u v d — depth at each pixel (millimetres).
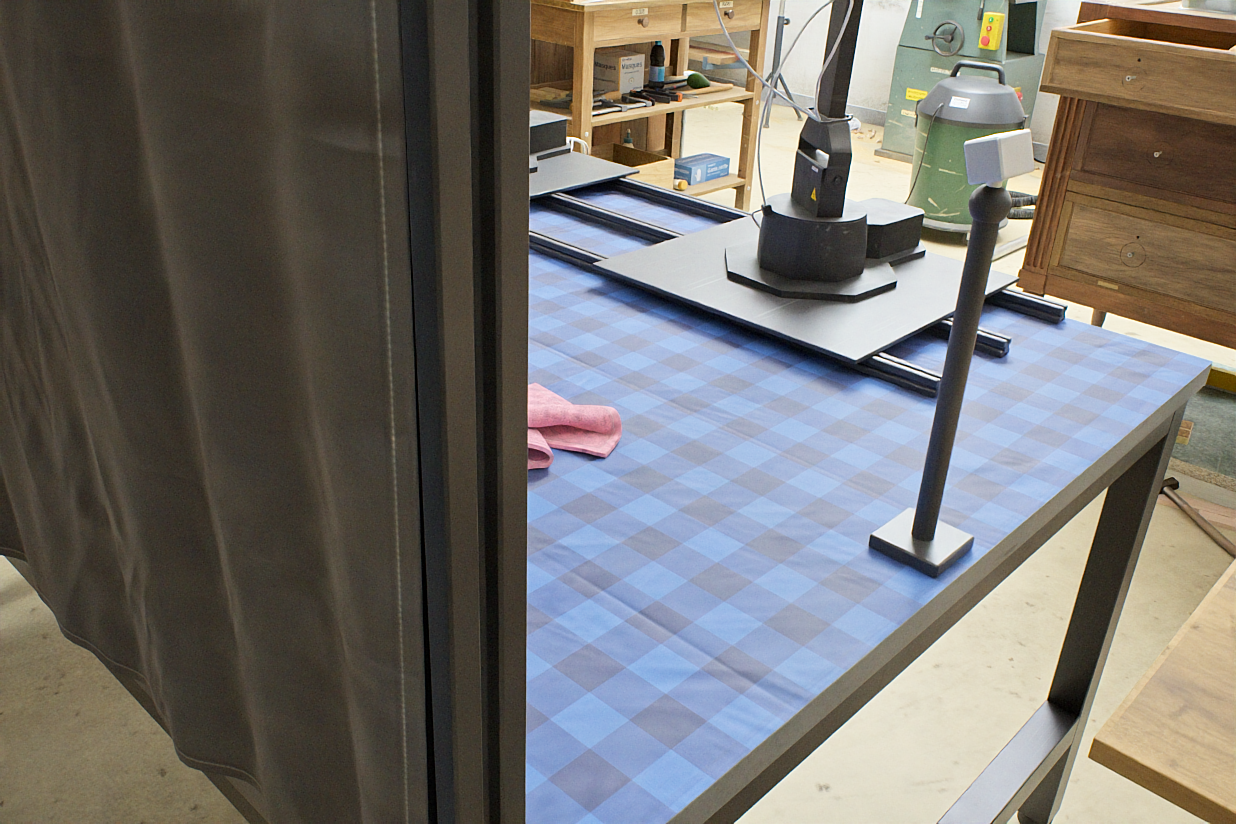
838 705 758
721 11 3661
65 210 488
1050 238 2480
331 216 341
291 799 534
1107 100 2051
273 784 537
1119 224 2363
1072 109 2361
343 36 312
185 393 496
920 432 1029
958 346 767
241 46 364
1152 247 2330
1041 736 1372
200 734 603
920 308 1248
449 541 391
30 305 583
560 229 1536
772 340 1212
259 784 599
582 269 1392
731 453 976
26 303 590
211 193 400
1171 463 2386
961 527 883
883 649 756
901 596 795
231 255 408
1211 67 1917
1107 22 2236
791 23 5849
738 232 1474
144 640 620
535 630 741
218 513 480
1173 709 724
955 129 3732
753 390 1095
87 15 432
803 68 5881
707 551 835
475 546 401
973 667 1829
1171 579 2087
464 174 337
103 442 553
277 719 512
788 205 1308
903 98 4910
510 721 456
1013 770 1318
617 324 1233
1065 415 1076
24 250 560
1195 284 2292
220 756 608
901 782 1591
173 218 417
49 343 580
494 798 477
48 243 517
